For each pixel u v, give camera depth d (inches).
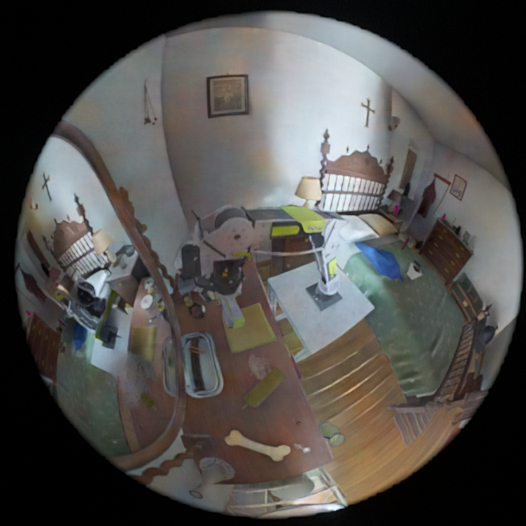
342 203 55.84
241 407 11.26
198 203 39.11
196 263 8.49
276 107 24.00
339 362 37.19
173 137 22.29
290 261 50.77
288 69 13.50
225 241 7.88
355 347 40.05
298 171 41.22
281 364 15.42
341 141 34.86
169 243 27.13
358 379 31.62
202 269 8.44
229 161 33.31
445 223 46.78
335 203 54.90
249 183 40.12
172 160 26.87
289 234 9.76
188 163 29.47
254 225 8.17
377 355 36.14
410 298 28.22
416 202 72.09
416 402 11.68
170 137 21.90
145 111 9.25
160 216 23.56
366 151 36.13
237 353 16.41
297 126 29.57
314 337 20.48
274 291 27.28
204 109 19.66
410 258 40.33
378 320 32.64
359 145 36.37
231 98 19.16
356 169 41.72
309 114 26.71
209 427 8.63
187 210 39.24
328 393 30.17
